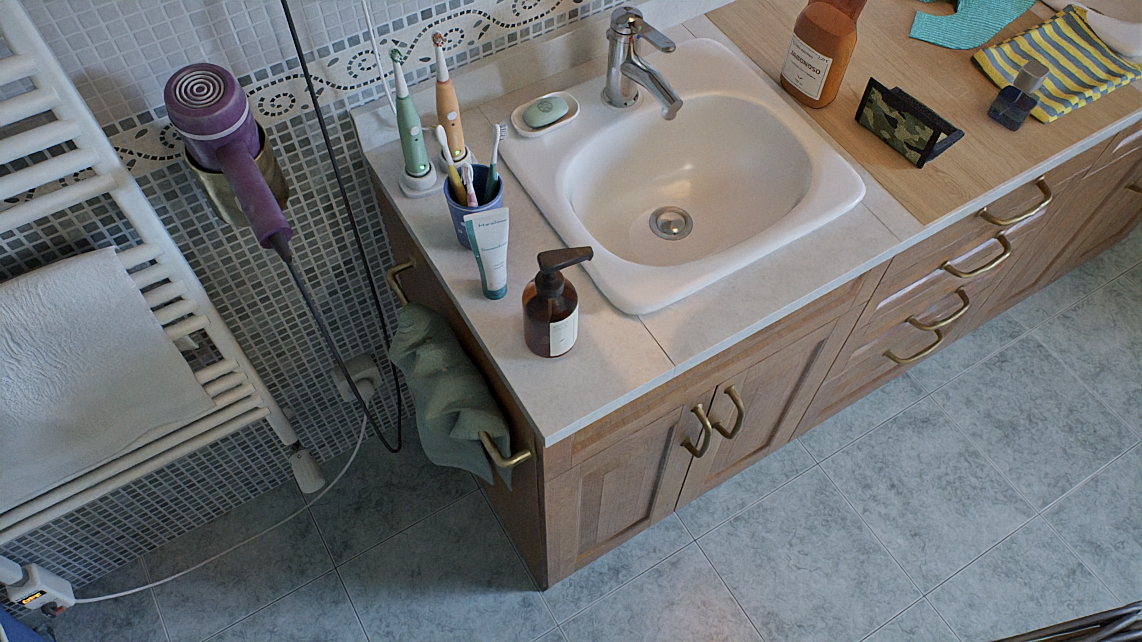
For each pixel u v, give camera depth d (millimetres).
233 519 1808
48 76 819
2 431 1104
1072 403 1976
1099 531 1814
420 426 1246
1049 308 2116
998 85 1293
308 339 1510
